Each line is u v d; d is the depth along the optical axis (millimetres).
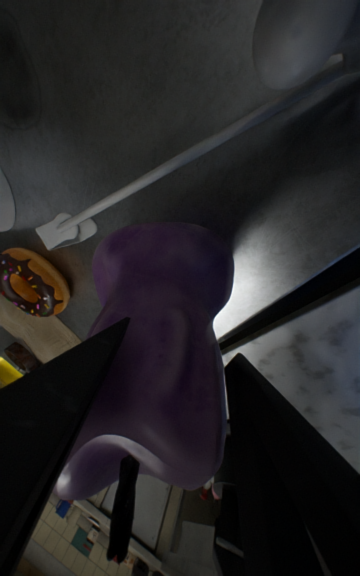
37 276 212
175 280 90
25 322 317
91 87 133
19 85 152
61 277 230
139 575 1391
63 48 129
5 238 255
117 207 169
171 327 67
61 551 1535
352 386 241
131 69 120
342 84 92
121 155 147
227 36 99
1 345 465
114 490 1520
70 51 128
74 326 292
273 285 148
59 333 307
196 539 1298
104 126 142
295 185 116
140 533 1446
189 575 1140
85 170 164
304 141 106
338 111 96
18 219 227
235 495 332
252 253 143
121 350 66
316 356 241
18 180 199
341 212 113
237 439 56
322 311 213
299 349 245
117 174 155
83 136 151
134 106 129
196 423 53
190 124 122
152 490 1647
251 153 117
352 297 196
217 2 95
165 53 111
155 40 110
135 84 123
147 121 130
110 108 135
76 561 1543
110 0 109
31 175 189
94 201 175
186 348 62
